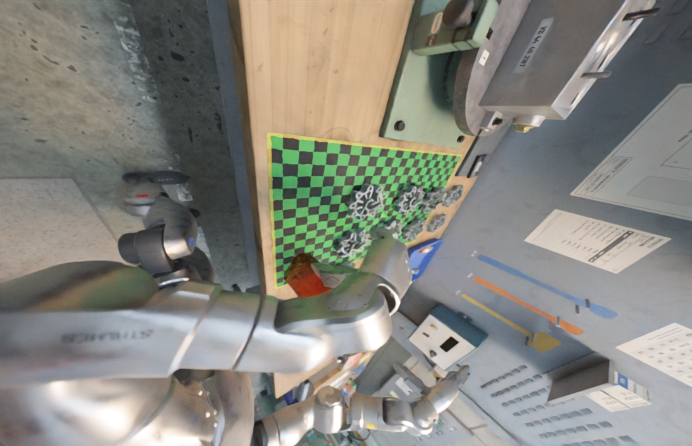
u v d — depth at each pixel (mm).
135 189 659
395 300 182
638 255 500
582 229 559
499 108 303
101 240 900
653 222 471
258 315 134
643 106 439
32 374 92
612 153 486
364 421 407
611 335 575
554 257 619
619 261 526
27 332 88
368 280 178
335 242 459
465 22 213
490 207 709
